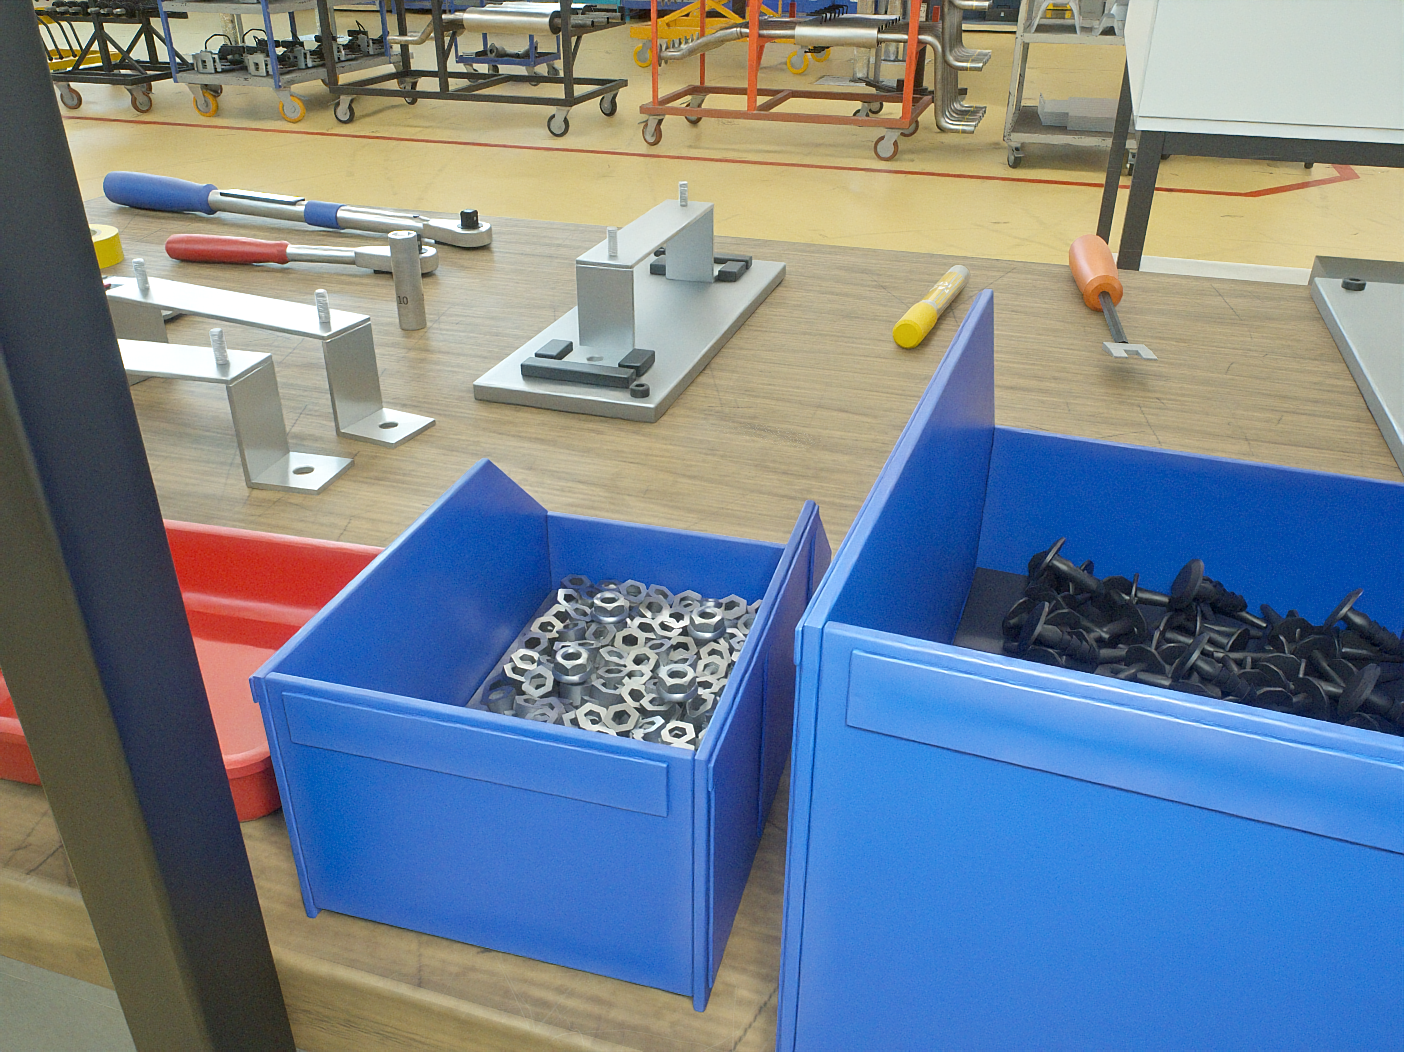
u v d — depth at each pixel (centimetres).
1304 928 16.5
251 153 583.7
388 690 30.9
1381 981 16.5
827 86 808.2
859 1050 21.1
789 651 31.8
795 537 30.9
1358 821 15.3
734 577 39.4
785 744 33.5
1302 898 16.3
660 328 66.1
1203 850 16.5
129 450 20.7
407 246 66.3
